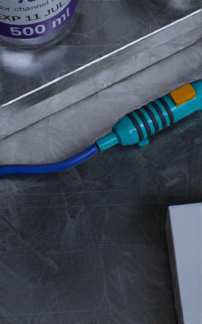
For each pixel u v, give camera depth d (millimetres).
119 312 774
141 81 889
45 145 846
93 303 776
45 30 546
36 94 558
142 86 886
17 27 535
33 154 840
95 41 575
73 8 557
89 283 784
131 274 791
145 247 804
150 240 808
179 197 831
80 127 858
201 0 598
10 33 543
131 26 583
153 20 587
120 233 809
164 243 808
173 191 833
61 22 551
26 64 562
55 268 788
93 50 571
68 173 833
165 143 857
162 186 835
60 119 860
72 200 821
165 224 817
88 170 837
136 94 881
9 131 839
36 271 786
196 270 736
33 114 838
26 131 851
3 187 822
